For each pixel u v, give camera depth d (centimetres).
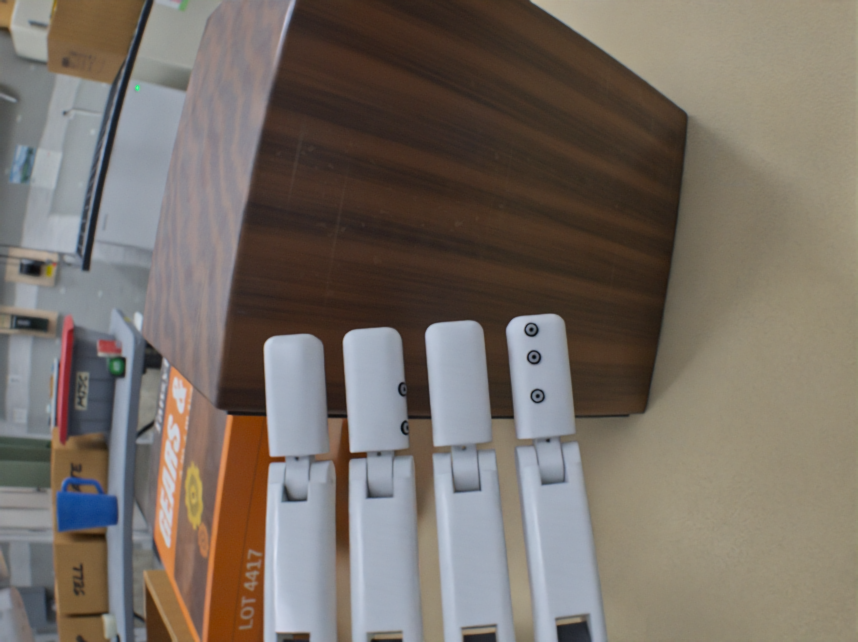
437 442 13.4
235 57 22.2
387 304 21.9
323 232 19.8
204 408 47.3
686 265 33.2
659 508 32.7
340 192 20.0
